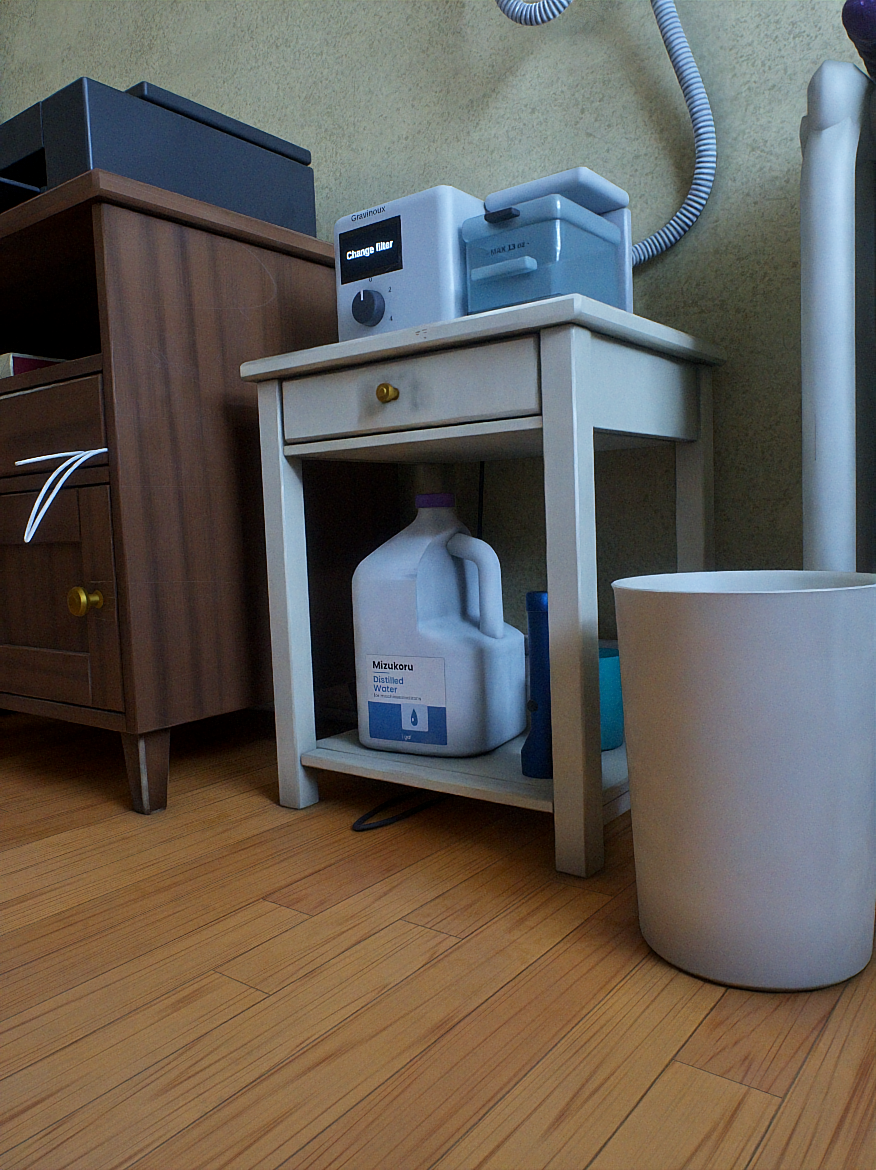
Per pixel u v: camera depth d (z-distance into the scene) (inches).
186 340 35.50
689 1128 16.30
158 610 34.66
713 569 35.70
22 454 37.28
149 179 38.09
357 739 37.20
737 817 20.31
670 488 38.75
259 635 38.77
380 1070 18.38
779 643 19.55
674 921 21.72
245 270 37.84
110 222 32.76
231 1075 18.41
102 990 22.03
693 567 35.24
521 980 21.73
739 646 19.77
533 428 27.56
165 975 22.66
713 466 35.53
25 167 39.72
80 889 28.35
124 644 33.96
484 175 43.11
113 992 21.92
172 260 34.92
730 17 35.56
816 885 20.28
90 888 28.40
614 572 40.71
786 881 20.24
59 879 29.24
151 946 24.27
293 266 40.02
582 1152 15.79
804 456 27.41
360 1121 16.84
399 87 45.74
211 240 36.40
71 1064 19.01
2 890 28.52
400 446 32.05
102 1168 15.86
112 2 59.47
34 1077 18.60
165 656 34.95
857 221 28.25
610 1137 16.14
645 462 39.35
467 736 33.30
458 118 43.73
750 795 20.13
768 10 34.68
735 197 36.04
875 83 29.62
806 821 20.06
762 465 36.29
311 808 35.56
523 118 41.56
